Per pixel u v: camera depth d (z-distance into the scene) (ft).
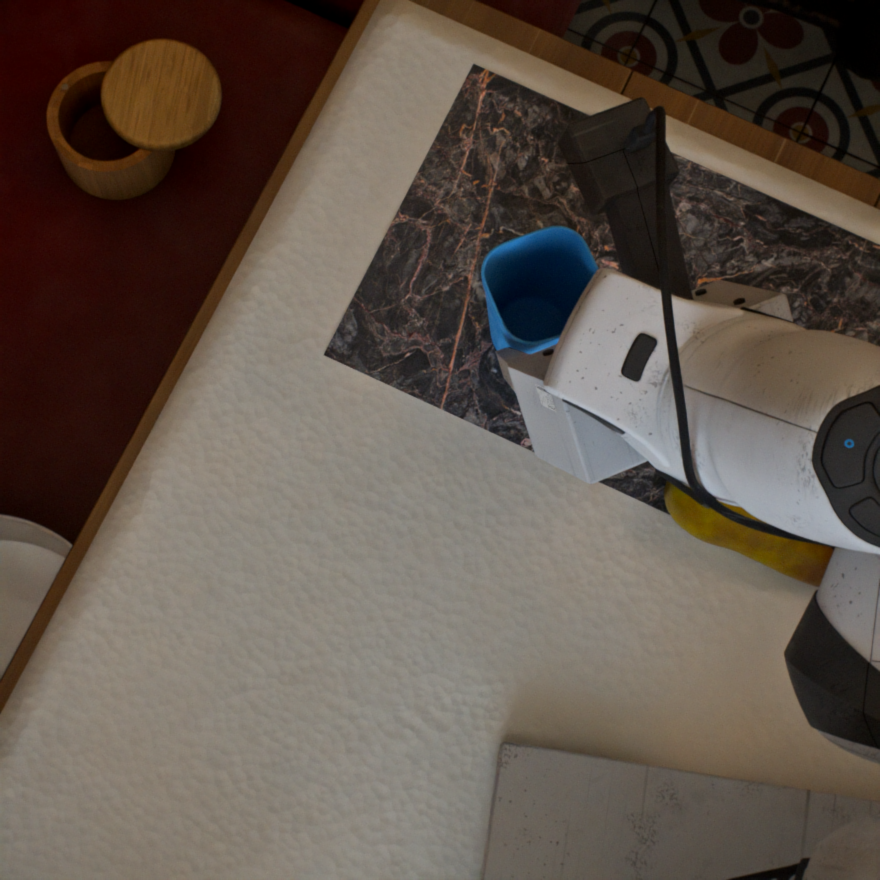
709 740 3.631
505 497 3.727
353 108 3.905
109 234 4.810
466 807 3.587
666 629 3.678
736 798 3.559
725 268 3.849
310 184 3.864
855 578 2.687
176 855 3.550
